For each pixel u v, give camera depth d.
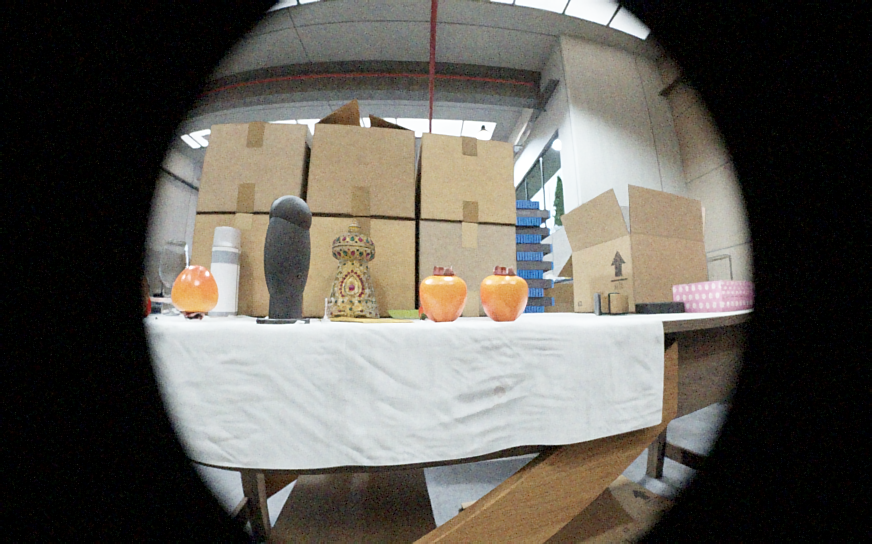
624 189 4.763
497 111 7.590
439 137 0.800
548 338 0.375
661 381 0.413
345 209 0.725
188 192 8.850
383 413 0.322
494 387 0.355
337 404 0.315
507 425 0.359
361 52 5.532
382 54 5.628
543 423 0.366
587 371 0.381
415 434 0.327
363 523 0.583
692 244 0.968
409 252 0.752
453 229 0.779
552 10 4.589
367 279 0.625
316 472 0.339
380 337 0.331
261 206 0.682
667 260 0.929
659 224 0.931
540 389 0.368
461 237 0.781
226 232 0.580
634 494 0.960
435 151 0.794
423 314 0.486
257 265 0.666
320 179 0.718
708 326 0.457
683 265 0.945
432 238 0.763
